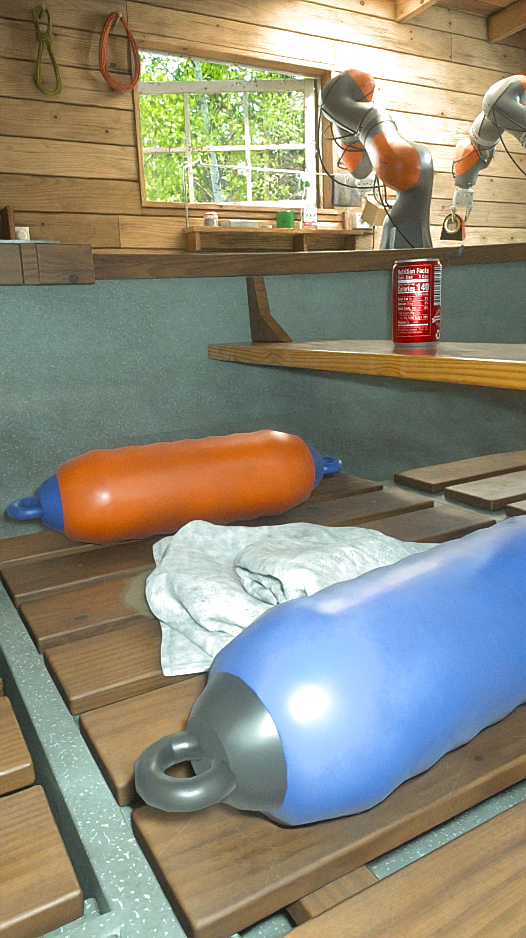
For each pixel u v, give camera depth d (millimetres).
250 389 1296
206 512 783
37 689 482
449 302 1526
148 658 521
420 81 3580
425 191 2473
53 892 313
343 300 1409
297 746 299
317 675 310
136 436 1154
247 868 321
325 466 870
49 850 338
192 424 1217
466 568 394
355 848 334
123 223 2938
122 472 744
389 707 313
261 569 522
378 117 2471
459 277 1535
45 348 1122
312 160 3479
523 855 323
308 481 835
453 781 374
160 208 3009
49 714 451
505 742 405
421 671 331
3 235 2700
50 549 775
